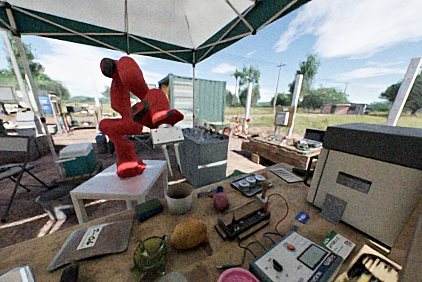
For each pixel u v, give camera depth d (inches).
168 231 19.05
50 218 57.88
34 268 14.45
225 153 75.64
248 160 125.10
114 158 121.36
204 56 90.44
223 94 278.76
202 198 25.94
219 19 67.53
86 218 32.40
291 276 12.37
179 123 243.84
